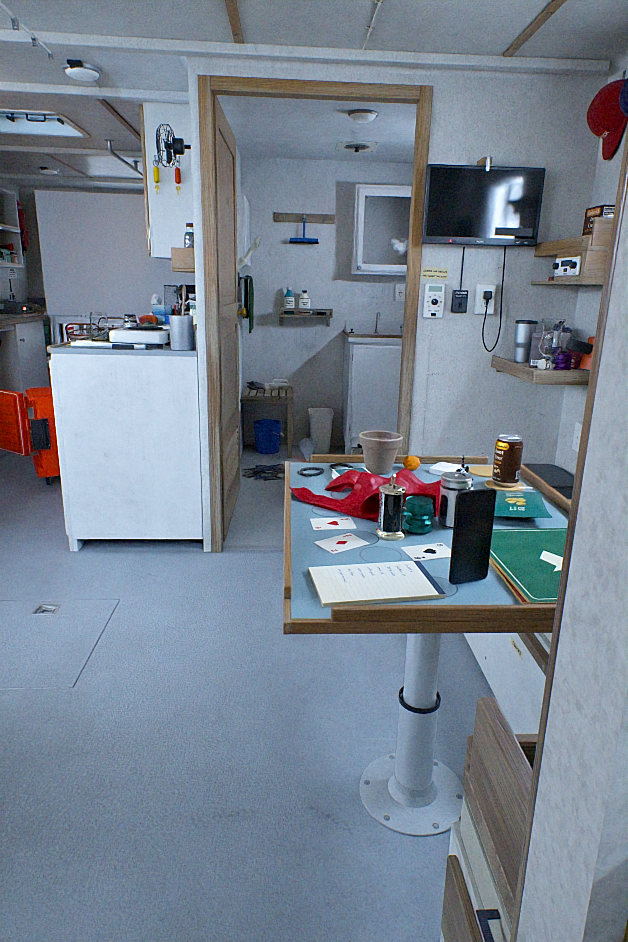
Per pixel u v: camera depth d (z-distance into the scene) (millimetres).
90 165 4729
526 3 1866
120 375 2629
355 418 4313
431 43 2182
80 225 4890
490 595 1006
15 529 3069
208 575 2640
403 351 2670
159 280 5042
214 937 1193
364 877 1319
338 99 2415
